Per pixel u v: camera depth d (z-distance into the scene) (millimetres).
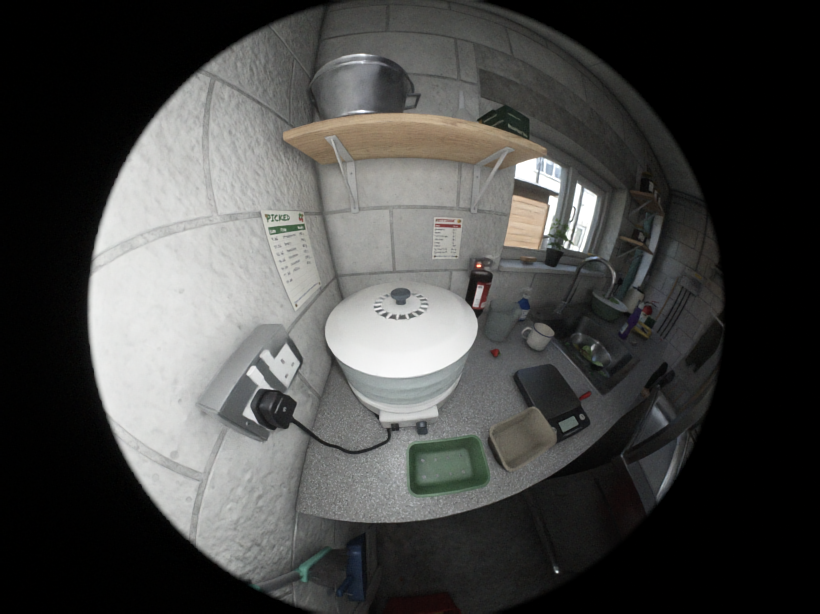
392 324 249
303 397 276
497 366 423
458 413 315
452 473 207
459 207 438
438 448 242
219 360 115
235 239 141
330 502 155
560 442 208
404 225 458
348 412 319
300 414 252
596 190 447
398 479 204
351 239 465
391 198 408
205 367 95
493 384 373
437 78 194
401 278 561
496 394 346
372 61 82
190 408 63
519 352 462
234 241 140
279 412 129
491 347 492
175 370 59
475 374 406
